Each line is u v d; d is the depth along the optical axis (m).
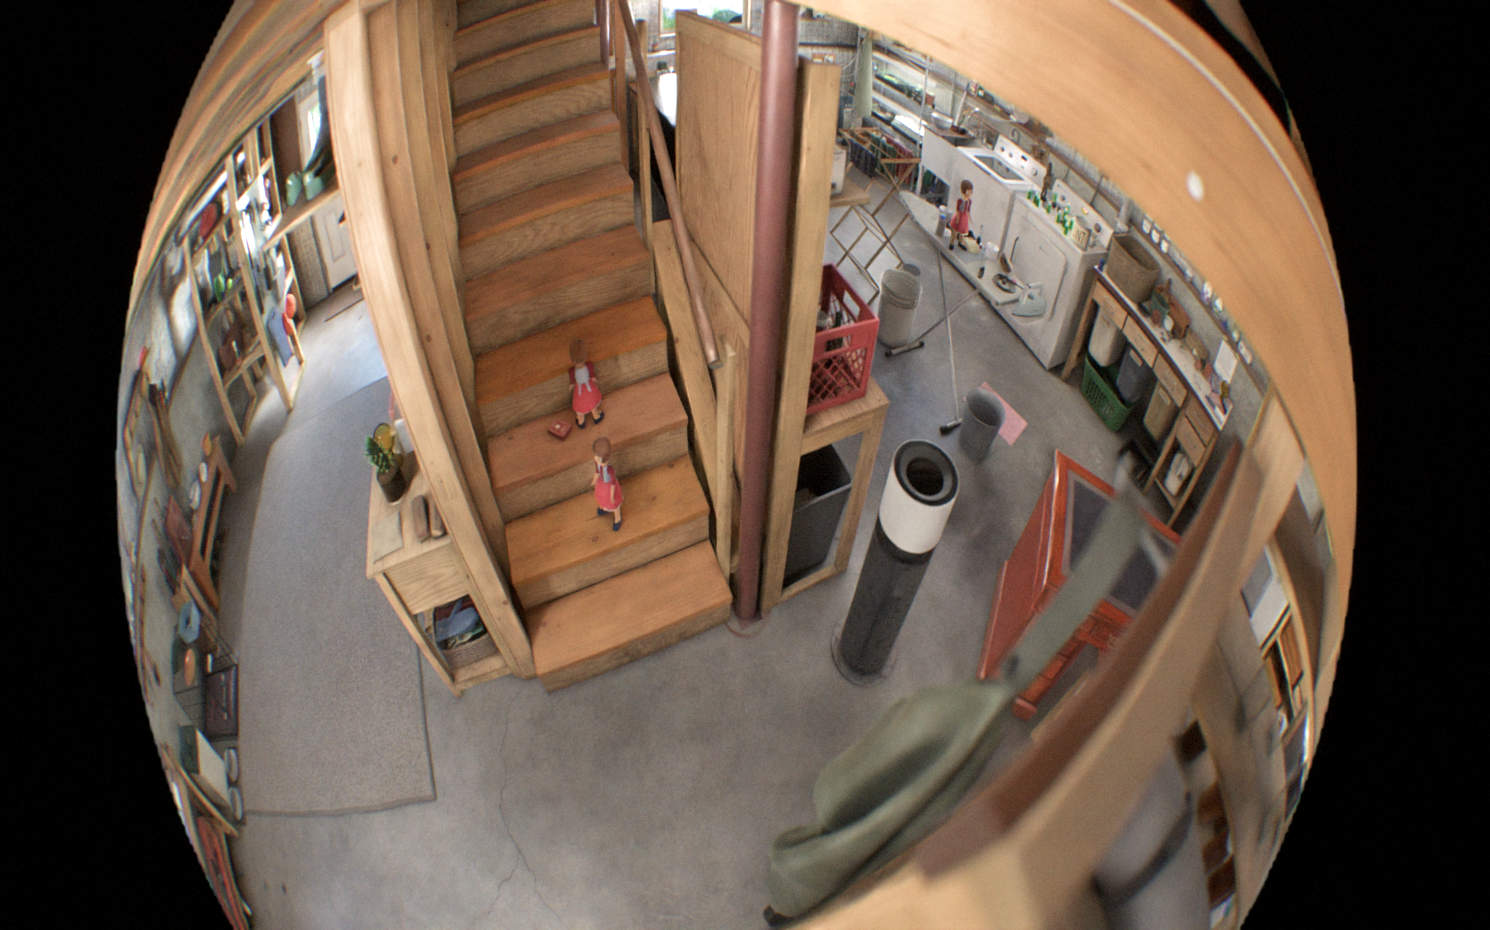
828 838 0.725
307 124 2.936
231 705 1.586
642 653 2.267
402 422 1.270
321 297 4.117
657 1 4.360
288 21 0.238
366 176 0.824
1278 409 0.270
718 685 2.236
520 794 1.870
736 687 2.233
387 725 1.918
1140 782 0.141
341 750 1.767
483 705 2.081
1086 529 1.751
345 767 1.723
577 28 2.439
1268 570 1.465
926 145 4.336
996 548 2.669
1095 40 0.332
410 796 1.745
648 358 2.371
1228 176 0.223
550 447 2.173
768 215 1.281
